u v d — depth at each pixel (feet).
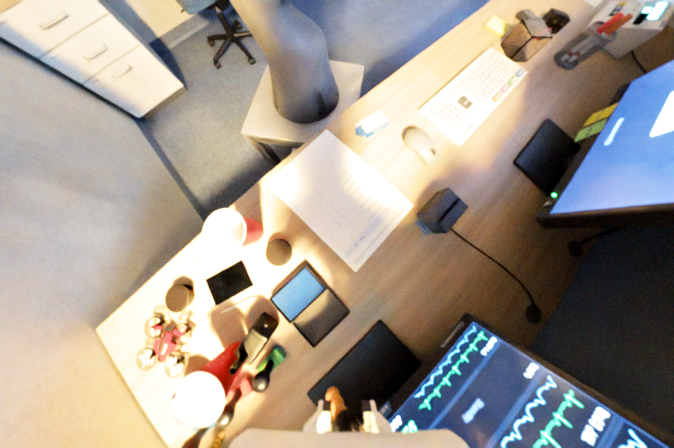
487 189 1.349
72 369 0.897
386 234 1.259
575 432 0.382
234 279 1.178
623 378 0.736
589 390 0.416
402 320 1.150
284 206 1.294
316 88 1.525
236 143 4.054
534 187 1.362
